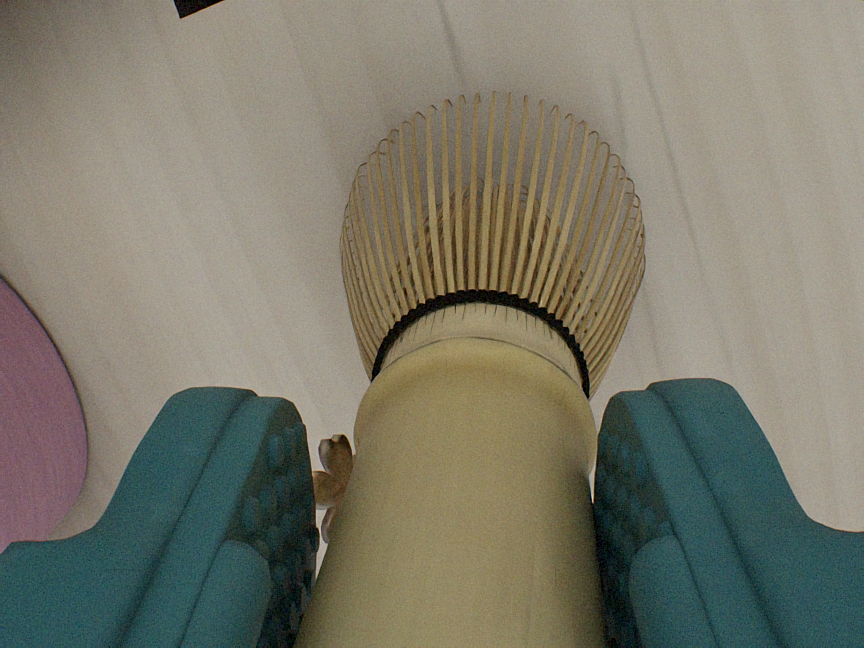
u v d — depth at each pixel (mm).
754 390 157
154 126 157
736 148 144
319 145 154
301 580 65
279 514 59
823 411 157
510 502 57
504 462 62
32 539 156
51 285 171
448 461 62
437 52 146
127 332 171
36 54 156
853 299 149
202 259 164
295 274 162
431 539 52
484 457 63
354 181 145
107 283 169
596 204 118
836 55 137
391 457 66
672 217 149
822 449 159
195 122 156
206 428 56
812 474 161
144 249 165
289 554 61
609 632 61
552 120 147
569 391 80
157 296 168
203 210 161
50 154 162
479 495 57
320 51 149
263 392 171
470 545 52
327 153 154
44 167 163
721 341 155
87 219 165
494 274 97
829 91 139
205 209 161
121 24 152
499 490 58
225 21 149
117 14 151
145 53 153
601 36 142
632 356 158
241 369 170
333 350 166
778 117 141
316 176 156
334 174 155
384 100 150
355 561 53
